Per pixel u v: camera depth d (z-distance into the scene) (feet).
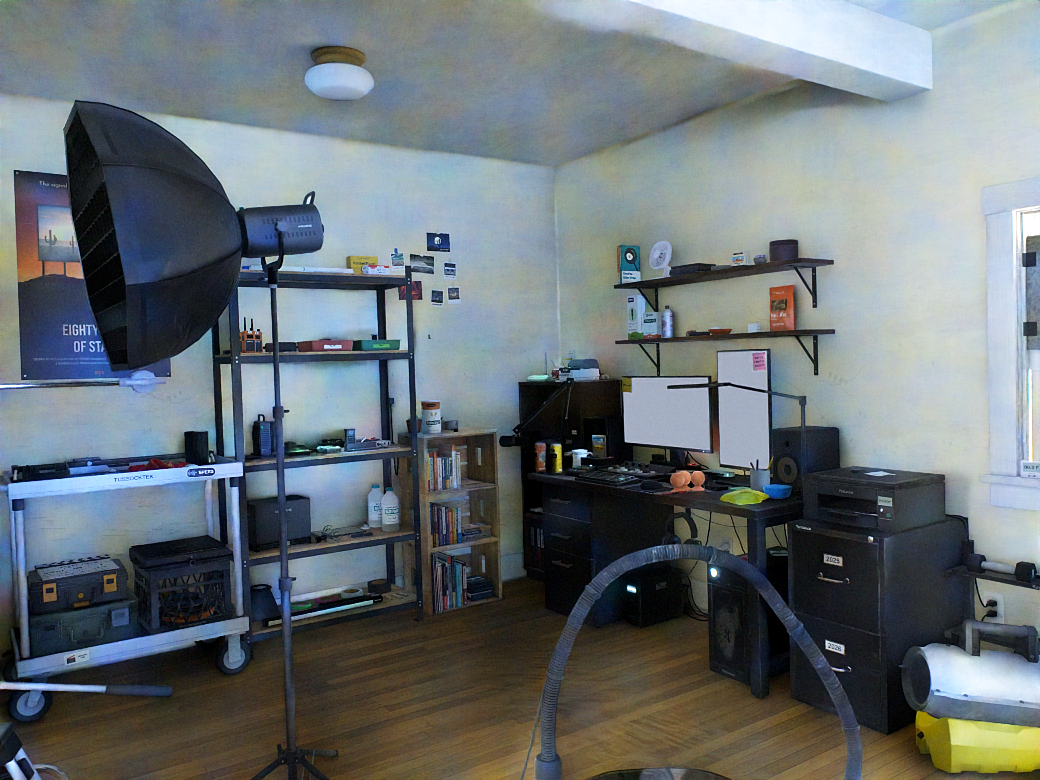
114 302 6.162
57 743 9.711
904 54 10.048
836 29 9.283
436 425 14.420
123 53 10.269
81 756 9.360
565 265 16.843
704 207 13.662
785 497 10.792
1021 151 9.583
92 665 12.208
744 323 13.070
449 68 11.141
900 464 10.989
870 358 11.286
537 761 5.555
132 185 5.649
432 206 15.416
